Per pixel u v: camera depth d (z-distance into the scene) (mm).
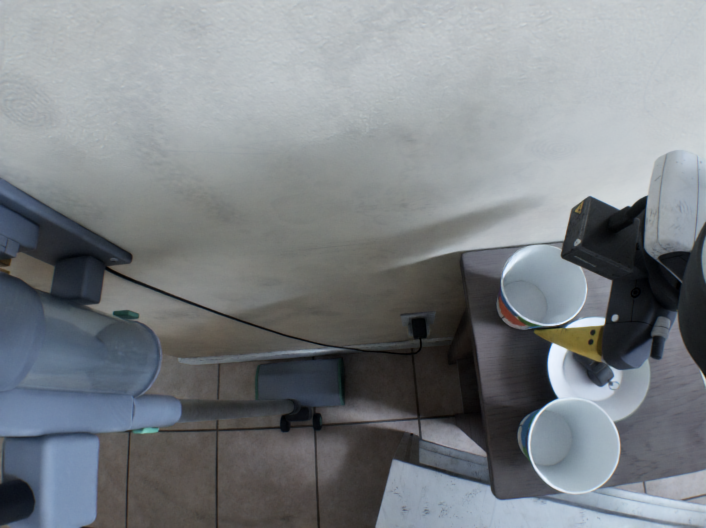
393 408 1189
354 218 391
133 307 640
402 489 566
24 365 281
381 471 1134
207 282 544
